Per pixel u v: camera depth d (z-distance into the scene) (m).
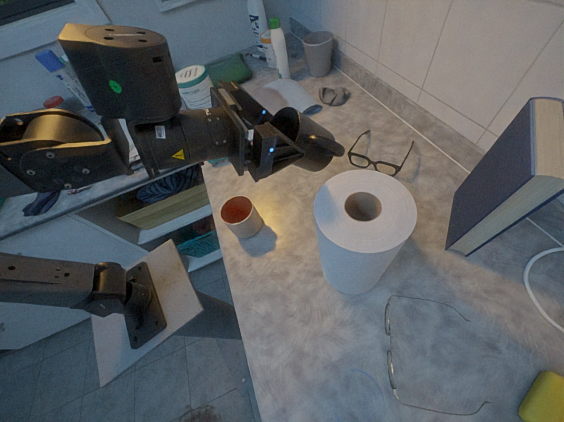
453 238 0.420
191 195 0.967
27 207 0.701
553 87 0.351
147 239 1.015
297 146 0.304
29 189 0.208
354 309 0.417
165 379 1.187
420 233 0.475
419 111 0.599
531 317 0.368
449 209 0.493
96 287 0.380
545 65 0.349
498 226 0.342
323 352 0.388
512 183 0.285
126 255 1.025
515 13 0.357
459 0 0.420
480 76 0.440
